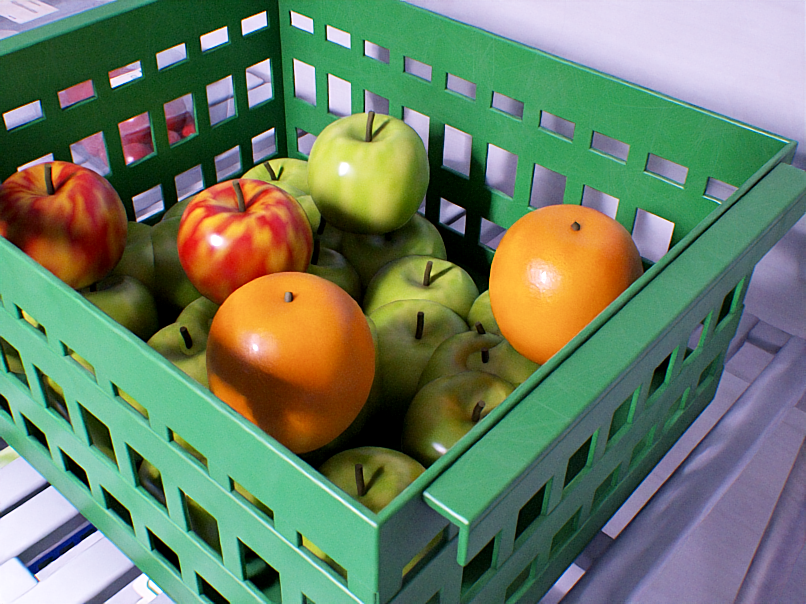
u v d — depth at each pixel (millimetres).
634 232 702
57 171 501
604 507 460
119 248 504
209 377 403
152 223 642
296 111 686
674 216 505
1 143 528
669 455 784
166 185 637
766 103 584
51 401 471
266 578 446
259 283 404
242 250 462
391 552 282
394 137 527
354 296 549
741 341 595
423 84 586
